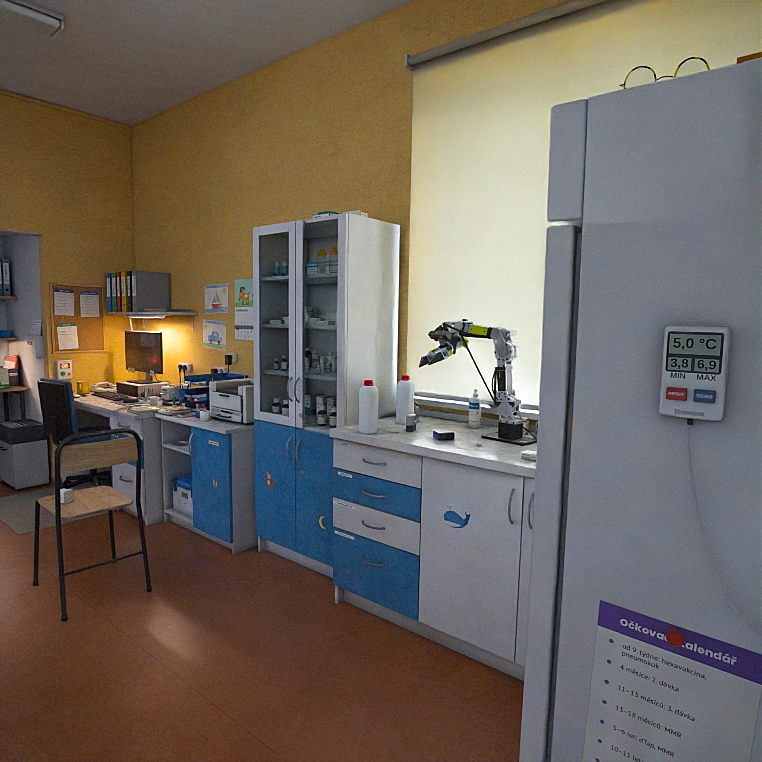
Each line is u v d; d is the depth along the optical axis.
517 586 1.957
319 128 3.197
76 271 4.330
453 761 1.653
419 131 2.744
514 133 2.427
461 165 2.606
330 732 1.766
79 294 4.353
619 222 0.741
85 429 4.217
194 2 2.751
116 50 3.258
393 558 2.319
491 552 2.015
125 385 4.223
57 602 2.533
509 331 2.236
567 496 0.829
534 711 0.879
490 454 2.043
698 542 0.708
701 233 0.680
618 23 2.117
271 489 3.014
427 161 2.727
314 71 3.189
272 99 3.437
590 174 0.761
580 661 0.821
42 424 4.242
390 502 2.307
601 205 0.755
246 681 2.012
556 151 0.789
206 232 3.990
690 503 0.711
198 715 1.828
